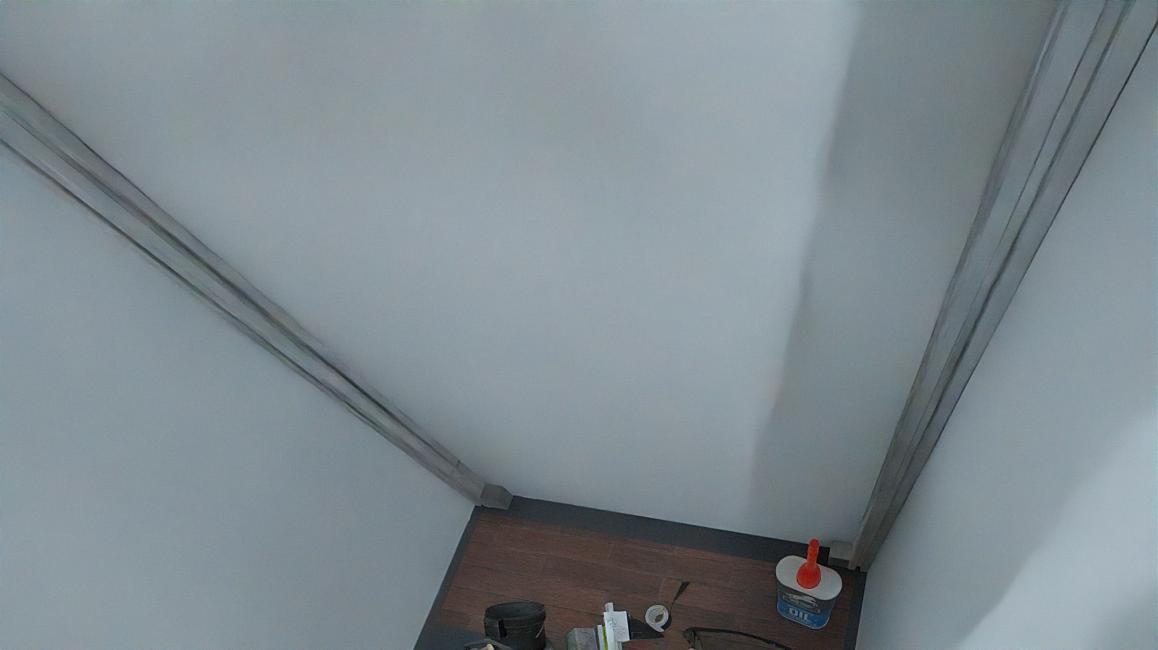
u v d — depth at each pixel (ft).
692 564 2.544
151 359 1.377
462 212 1.096
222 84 0.939
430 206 1.099
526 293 1.288
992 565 0.749
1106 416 0.507
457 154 0.973
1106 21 0.579
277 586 1.816
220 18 0.835
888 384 1.328
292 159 1.059
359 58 0.848
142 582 1.447
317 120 0.967
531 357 1.541
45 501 1.239
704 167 0.900
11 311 1.136
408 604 2.428
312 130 0.988
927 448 1.395
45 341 1.191
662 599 2.496
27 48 0.951
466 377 1.725
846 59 0.718
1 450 1.159
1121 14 0.569
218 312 1.487
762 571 2.504
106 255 1.260
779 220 0.964
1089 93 0.625
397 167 1.026
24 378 1.172
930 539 1.203
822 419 1.532
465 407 1.929
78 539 1.306
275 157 1.063
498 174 0.995
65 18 0.886
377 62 0.848
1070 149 0.682
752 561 2.525
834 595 1.867
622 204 1.000
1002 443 0.812
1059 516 0.566
